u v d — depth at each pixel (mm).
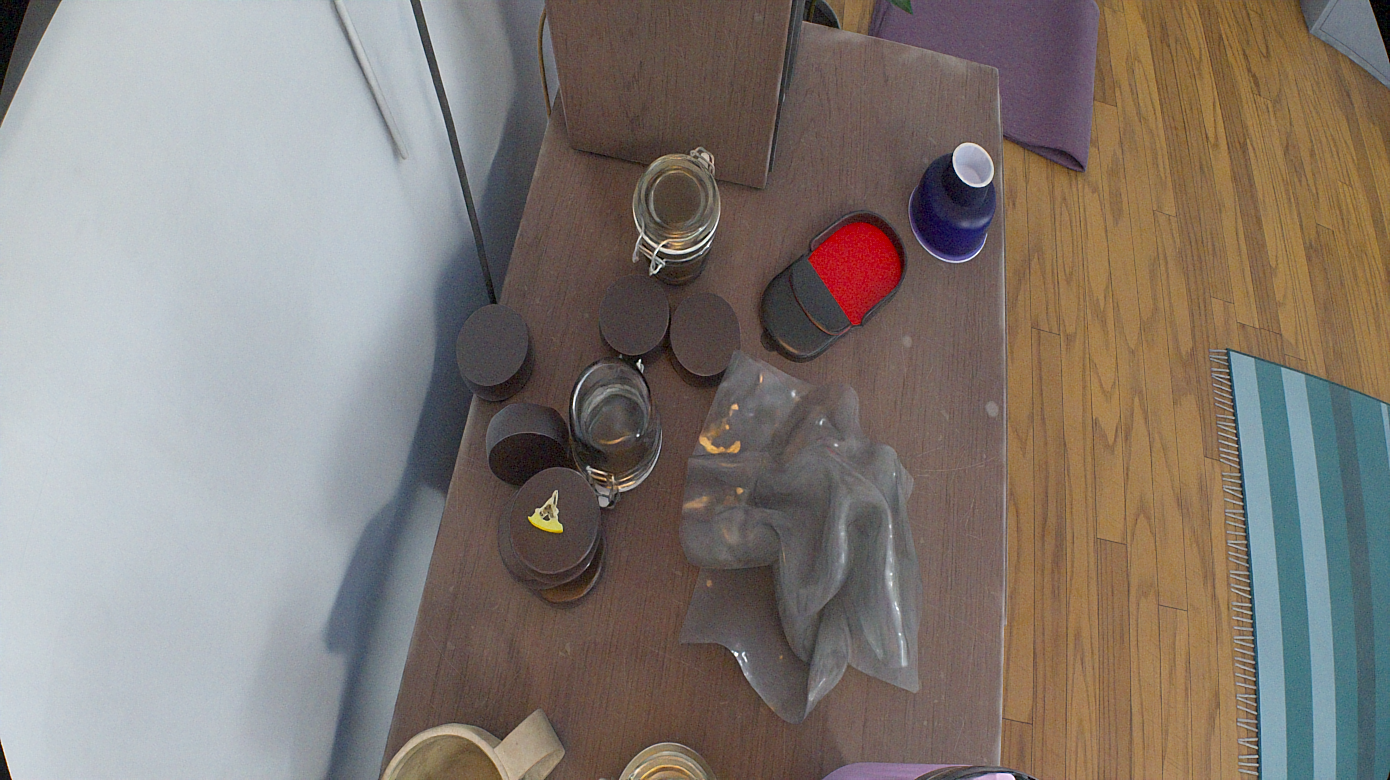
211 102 300
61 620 245
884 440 512
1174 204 1241
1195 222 1230
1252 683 957
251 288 351
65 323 235
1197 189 1256
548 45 777
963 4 1365
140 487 288
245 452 364
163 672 313
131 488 282
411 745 364
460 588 470
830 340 528
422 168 527
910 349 537
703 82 497
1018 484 1054
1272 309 1175
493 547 480
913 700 454
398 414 546
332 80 394
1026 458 1068
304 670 449
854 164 593
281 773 430
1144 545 1026
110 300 258
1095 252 1197
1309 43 1435
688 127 536
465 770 424
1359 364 1146
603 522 487
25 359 216
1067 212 1223
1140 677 961
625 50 487
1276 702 941
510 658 456
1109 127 1295
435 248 571
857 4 1373
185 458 317
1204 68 1368
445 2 519
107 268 254
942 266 562
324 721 483
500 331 507
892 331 542
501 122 674
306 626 447
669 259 507
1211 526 1037
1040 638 979
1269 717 934
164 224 283
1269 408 1102
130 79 249
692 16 453
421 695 447
